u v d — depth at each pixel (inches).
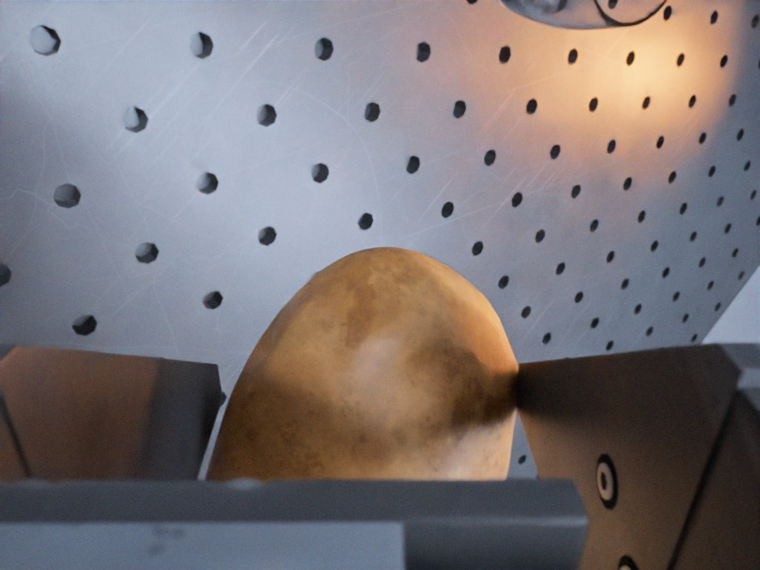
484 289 20.05
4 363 2.51
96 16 11.20
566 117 19.20
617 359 3.66
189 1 11.98
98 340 13.47
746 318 30.29
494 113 17.46
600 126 20.27
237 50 12.83
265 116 14.21
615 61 19.51
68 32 11.06
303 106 14.12
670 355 3.02
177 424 4.79
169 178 13.03
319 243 15.77
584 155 20.36
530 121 18.38
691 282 27.87
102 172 12.24
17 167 11.39
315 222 15.47
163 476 4.46
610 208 22.28
